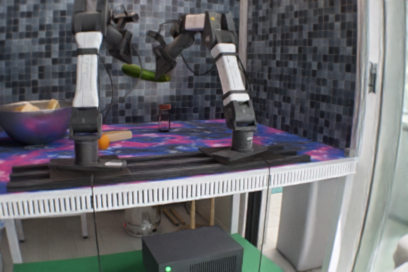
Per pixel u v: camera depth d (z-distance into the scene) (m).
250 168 0.991
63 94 1.518
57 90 1.503
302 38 1.399
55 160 0.887
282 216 2.176
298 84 1.456
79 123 0.847
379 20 1.148
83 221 2.282
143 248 1.602
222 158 0.988
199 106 1.807
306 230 1.902
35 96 1.465
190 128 1.587
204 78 1.785
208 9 1.711
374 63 1.198
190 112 1.793
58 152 1.110
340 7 1.174
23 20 1.365
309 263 1.963
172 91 1.731
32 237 2.243
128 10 1.553
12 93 1.417
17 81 1.416
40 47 1.427
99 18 0.849
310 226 1.897
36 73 1.445
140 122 1.698
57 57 1.470
